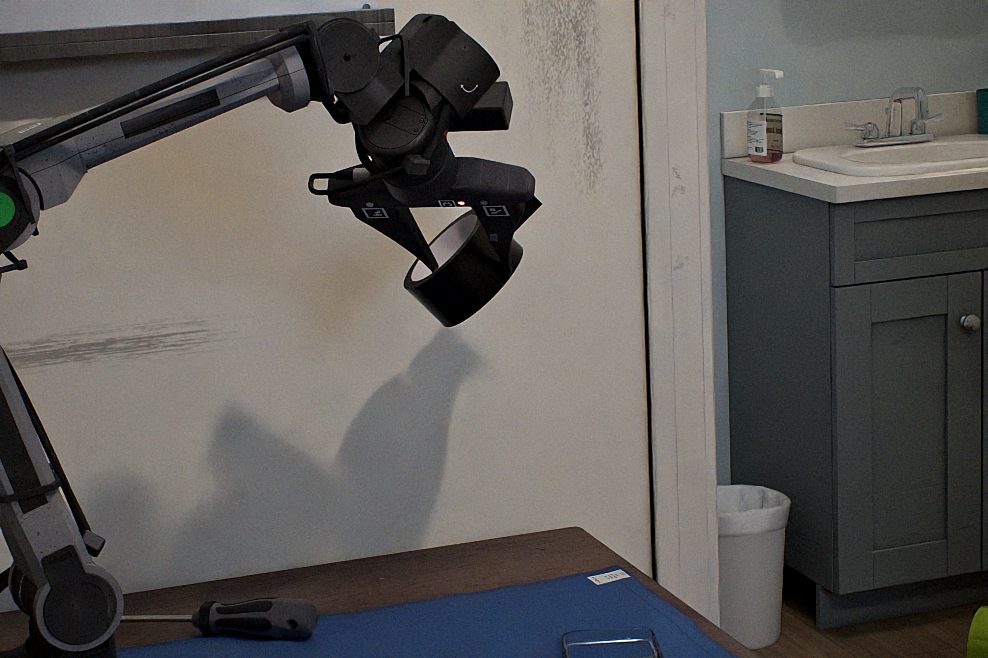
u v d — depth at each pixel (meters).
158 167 1.872
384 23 1.855
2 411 1.423
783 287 3.860
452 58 1.527
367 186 1.612
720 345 4.116
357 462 1.986
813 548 3.862
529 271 2.009
